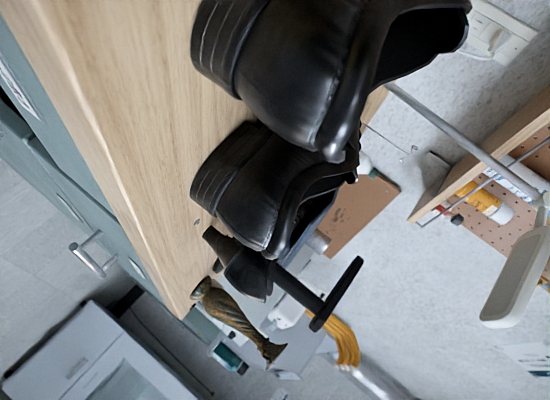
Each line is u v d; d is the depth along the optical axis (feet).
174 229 1.161
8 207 4.317
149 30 0.520
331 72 0.522
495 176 2.234
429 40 0.750
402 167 3.205
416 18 0.784
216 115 0.882
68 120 0.616
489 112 2.374
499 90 2.241
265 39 0.545
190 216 1.211
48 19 0.391
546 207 1.955
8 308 5.673
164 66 0.599
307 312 5.955
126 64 0.525
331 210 4.296
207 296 2.104
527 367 4.098
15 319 6.046
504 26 1.974
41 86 0.603
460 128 2.586
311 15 0.527
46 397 6.829
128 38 0.497
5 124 1.253
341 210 4.161
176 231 1.190
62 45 0.423
